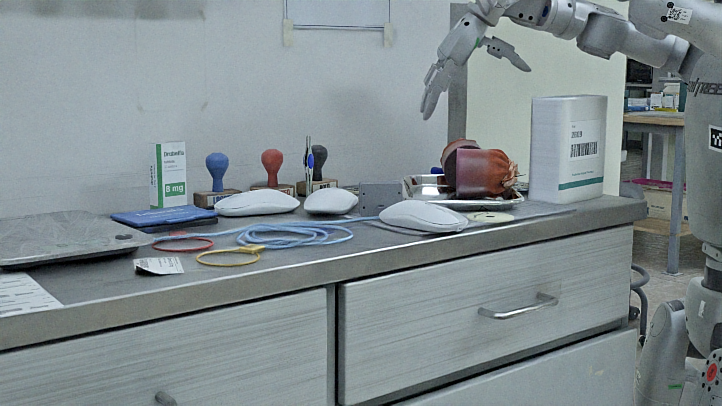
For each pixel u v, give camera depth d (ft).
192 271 2.713
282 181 4.279
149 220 3.301
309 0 4.227
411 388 3.302
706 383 3.907
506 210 3.740
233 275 2.671
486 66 5.896
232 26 3.986
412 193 4.178
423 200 3.669
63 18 3.492
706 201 4.035
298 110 4.283
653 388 4.581
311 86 4.314
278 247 3.020
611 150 6.946
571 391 3.872
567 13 4.247
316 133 4.372
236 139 4.080
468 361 3.421
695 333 4.208
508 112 6.101
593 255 3.862
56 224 3.162
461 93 4.985
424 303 3.220
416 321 3.206
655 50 4.375
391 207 3.430
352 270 2.970
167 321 2.549
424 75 4.789
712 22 3.428
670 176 21.868
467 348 3.407
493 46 4.290
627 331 4.106
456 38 4.198
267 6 4.090
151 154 3.616
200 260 2.859
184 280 2.604
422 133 4.839
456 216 3.301
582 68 6.567
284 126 4.243
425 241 3.179
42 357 2.320
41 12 3.434
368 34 4.500
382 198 3.560
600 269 3.911
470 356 3.425
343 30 4.393
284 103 4.225
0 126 3.392
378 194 3.555
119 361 2.465
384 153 4.680
